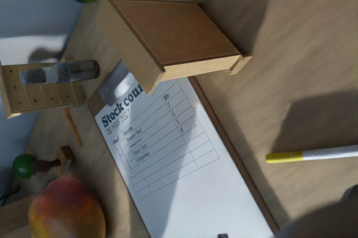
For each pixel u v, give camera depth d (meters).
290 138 0.279
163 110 0.381
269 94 0.283
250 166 0.316
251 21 0.280
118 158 0.476
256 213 0.318
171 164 0.393
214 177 0.347
